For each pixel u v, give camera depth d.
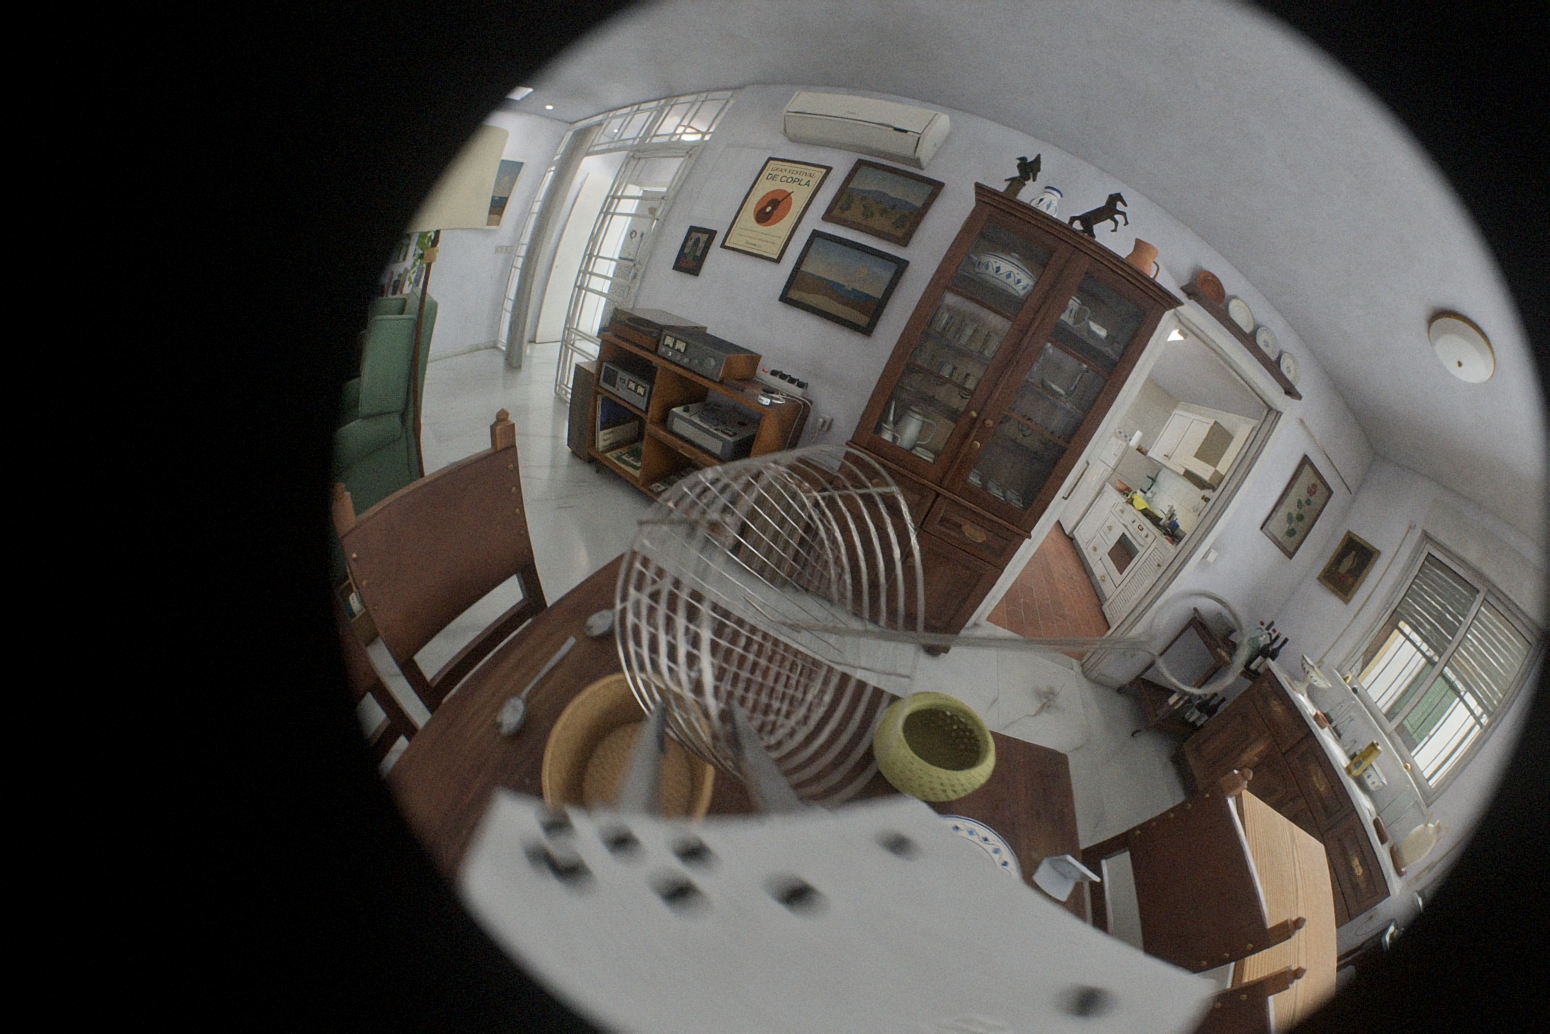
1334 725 1.065
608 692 0.273
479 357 1.329
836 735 0.461
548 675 0.266
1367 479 1.426
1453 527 0.663
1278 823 0.532
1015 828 0.433
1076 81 0.578
